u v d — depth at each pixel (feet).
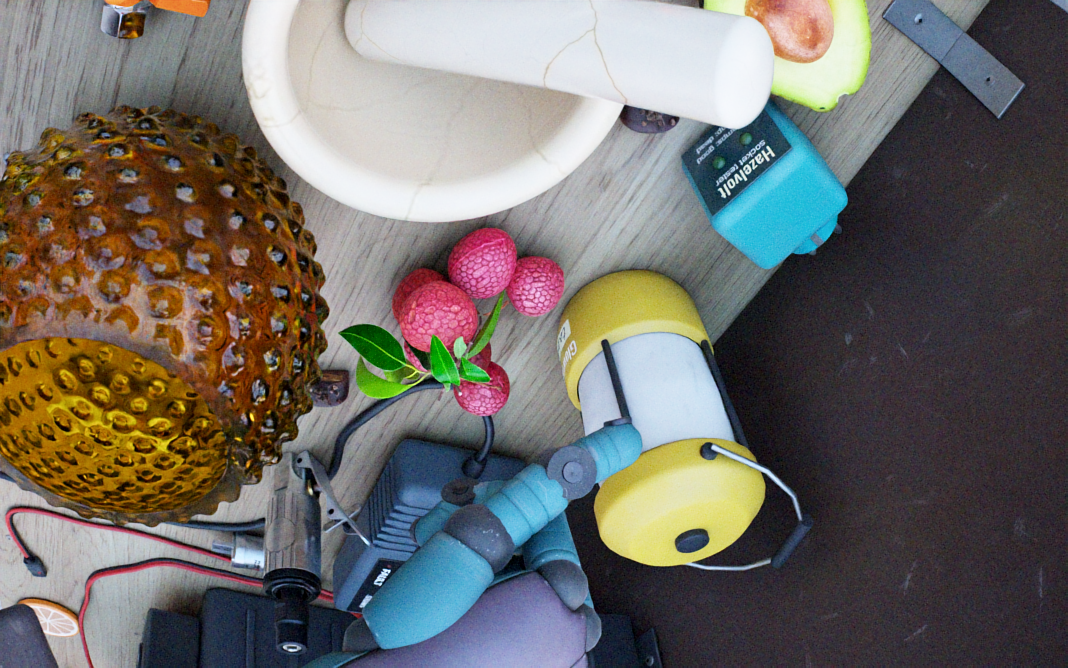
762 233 1.197
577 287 1.500
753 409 1.501
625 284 1.438
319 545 1.604
